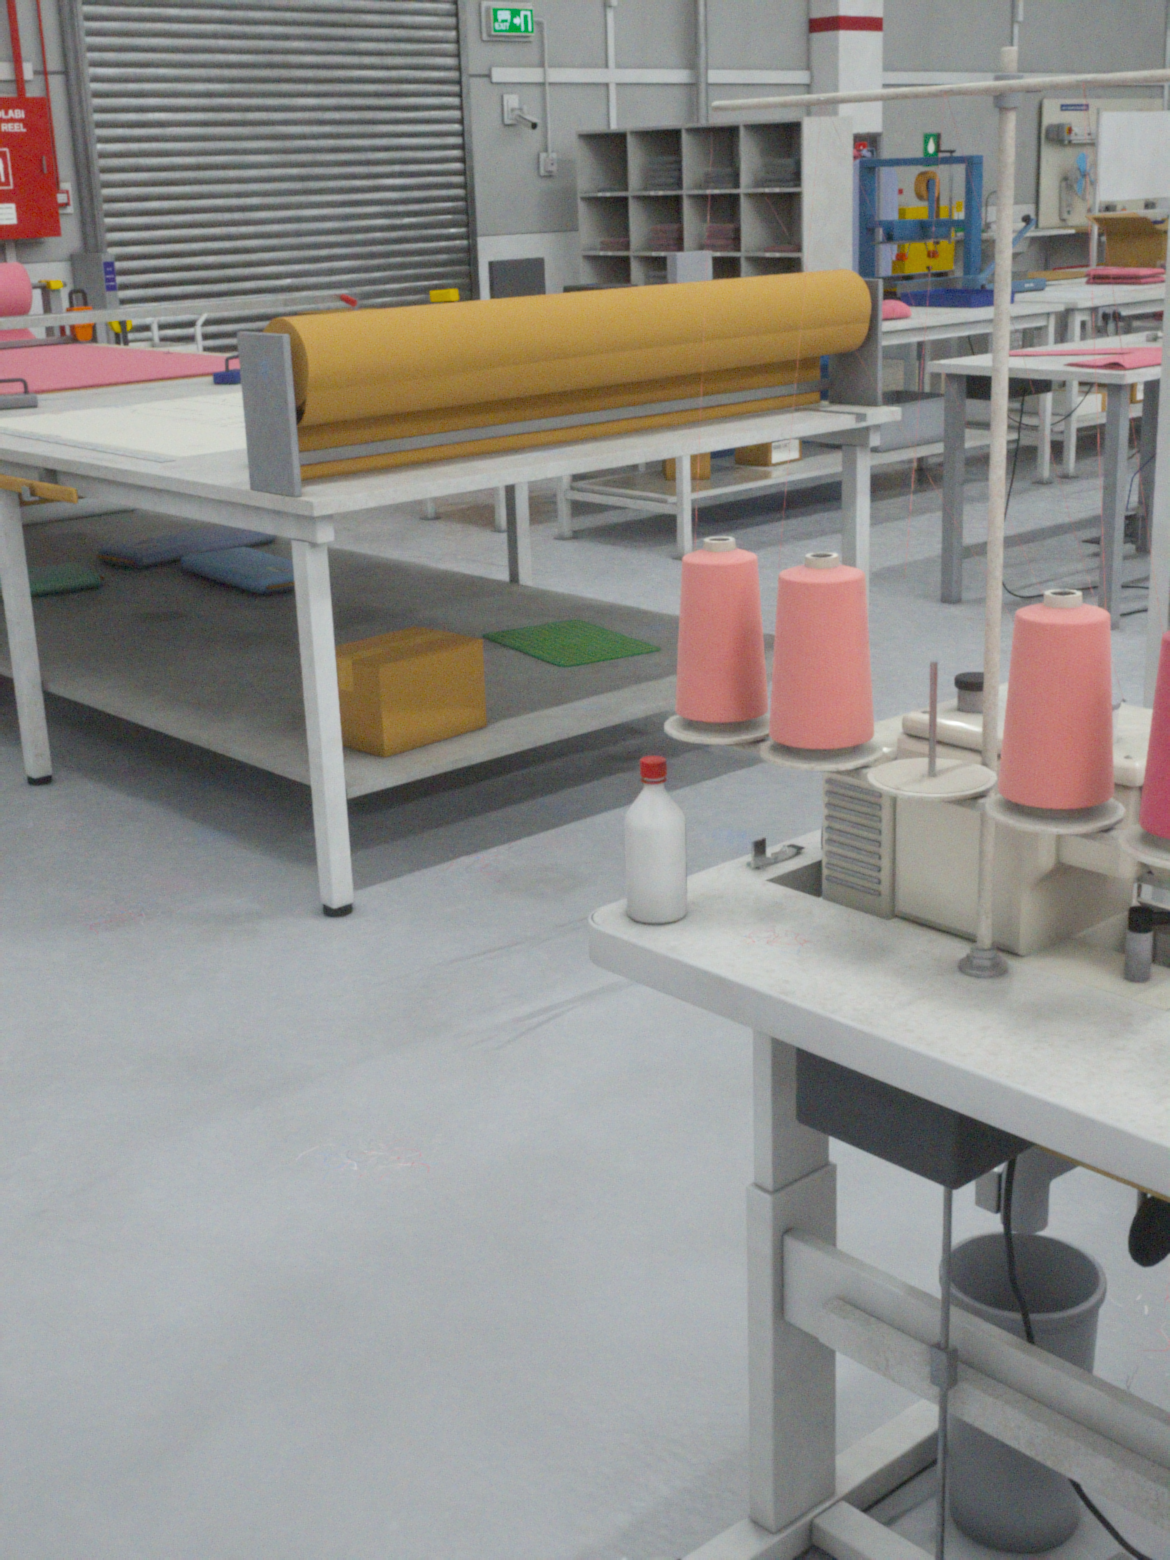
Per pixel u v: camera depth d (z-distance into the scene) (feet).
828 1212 6.532
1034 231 52.632
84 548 21.725
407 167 39.861
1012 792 4.747
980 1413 5.758
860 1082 5.402
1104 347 21.665
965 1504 6.849
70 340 24.904
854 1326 6.091
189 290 37.127
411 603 18.289
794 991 5.339
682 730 5.602
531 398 13.740
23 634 15.650
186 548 20.765
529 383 13.113
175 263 36.817
